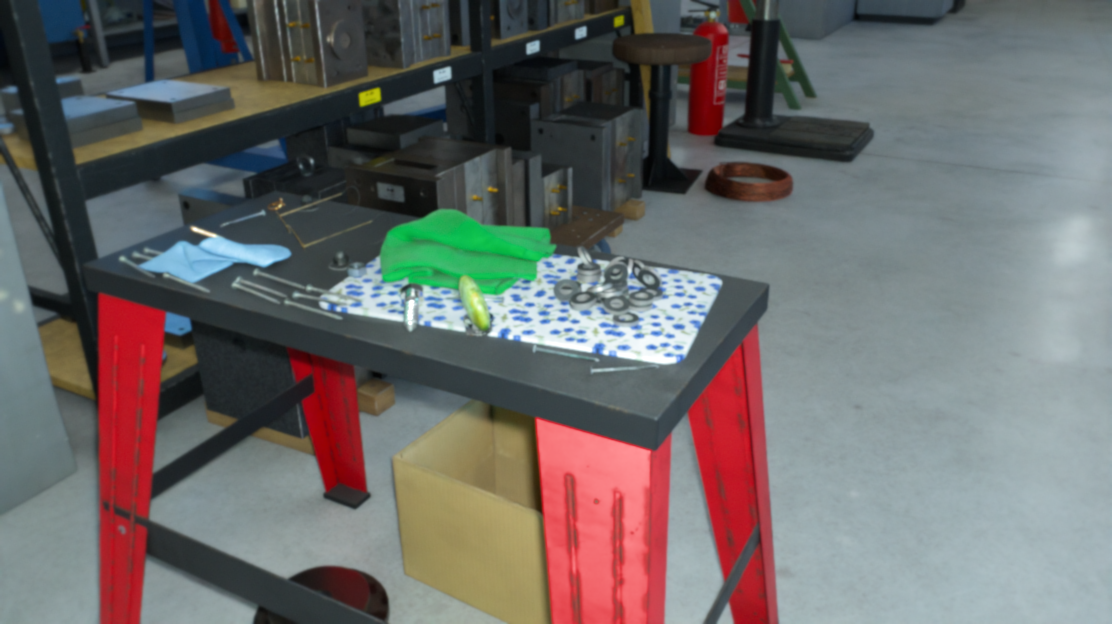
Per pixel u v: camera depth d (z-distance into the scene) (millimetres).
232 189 3327
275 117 1944
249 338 1702
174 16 6090
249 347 1711
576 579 860
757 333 1045
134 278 1054
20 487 1641
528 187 2242
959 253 2695
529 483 1598
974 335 2216
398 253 1039
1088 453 1762
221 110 1937
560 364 856
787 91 4349
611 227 2527
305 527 1585
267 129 1931
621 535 828
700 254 2709
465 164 2014
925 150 3701
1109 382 2006
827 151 3576
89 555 1524
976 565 1480
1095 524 1570
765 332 2242
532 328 916
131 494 1165
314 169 2280
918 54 5665
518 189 2211
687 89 4806
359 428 1548
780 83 4351
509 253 1060
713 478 1206
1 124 1833
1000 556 1499
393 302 975
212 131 1805
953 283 2498
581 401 801
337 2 2127
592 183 2766
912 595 1420
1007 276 2538
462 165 2005
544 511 863
